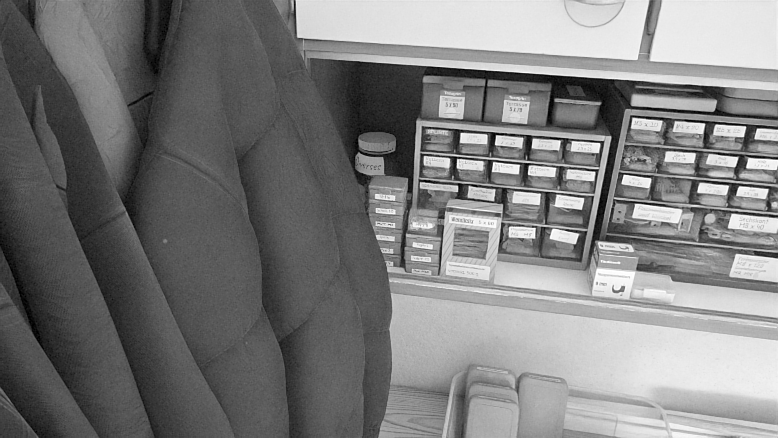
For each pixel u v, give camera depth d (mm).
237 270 509
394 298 1262
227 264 501
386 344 826
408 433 1220
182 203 474
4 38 403
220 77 538
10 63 412
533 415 1151
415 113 1080
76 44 430
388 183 857
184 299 481
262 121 575
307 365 627
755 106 775
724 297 852
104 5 482
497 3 676
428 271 872
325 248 627
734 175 813
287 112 611
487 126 840
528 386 1146
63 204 407
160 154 472
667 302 829
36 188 380
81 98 440
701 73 678
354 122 1059
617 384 1258
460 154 865
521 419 1157
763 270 856
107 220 437
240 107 561
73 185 445
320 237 619
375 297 774
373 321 790
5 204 377
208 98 500
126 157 476
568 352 1246
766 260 849
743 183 811
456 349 1289
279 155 583
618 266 820
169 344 448
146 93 545
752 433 1149
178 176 474
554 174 851
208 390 474
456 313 1252
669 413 1226
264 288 602
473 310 1242
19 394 361
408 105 1076
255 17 616
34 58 417
